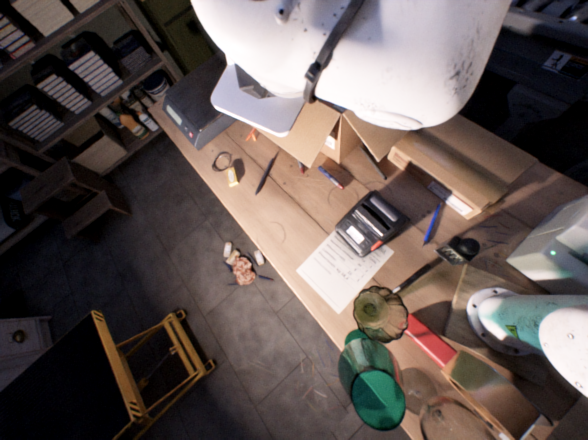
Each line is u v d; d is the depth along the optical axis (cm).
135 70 163.7
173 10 149.6
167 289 152.6
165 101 83.5
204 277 150.5
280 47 9.5
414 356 45.0
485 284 46.0
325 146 62.9
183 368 132.1
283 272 56.4
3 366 124.4
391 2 8.4
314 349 122.4
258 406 117.9
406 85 9.4
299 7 8.6
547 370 39.6
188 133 76.2
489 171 49.8
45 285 174.2
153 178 193.1
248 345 129.7
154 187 189.0
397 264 51.9
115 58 178.2
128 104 192.7
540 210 50.1
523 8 81.8
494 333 40.1
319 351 121.6
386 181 59.9
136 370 137.0
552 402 38.9
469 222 52.1
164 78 192.5
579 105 142.7
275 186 66.2
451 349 39.2
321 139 50.1
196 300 145.7
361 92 10.4
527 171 48.6
